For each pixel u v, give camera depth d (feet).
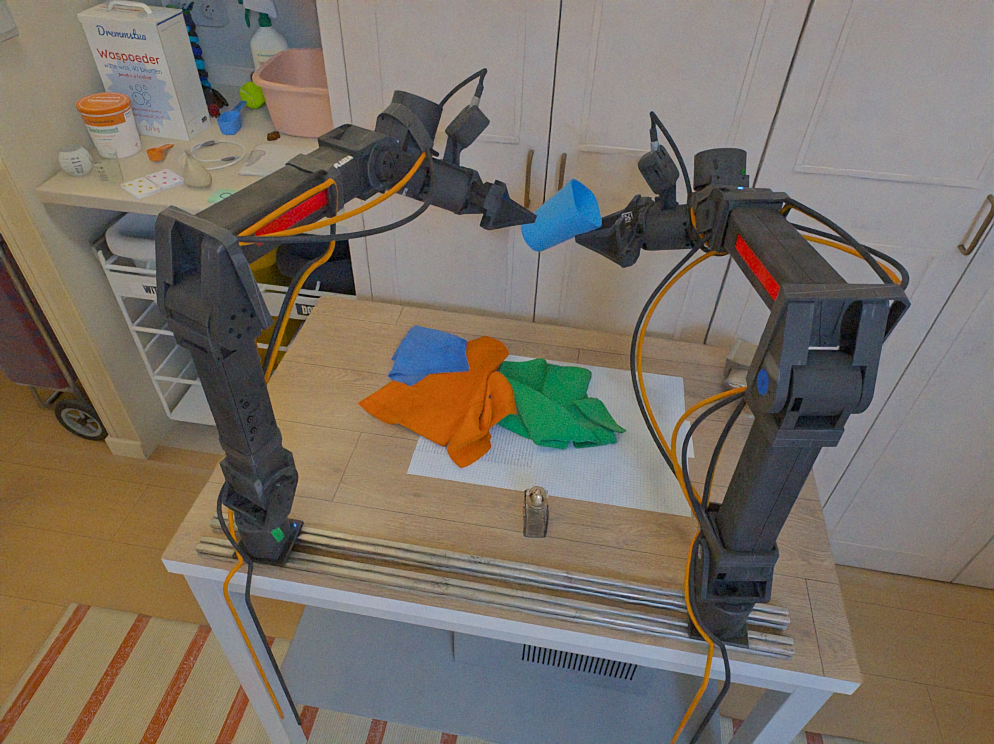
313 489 3.252
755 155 3.745
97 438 6.828
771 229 2.233
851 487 5.342
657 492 3.289
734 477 2.343
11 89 4.633
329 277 5.194
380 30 3.645
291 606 5.624
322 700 4.341
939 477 5.110
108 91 5.349
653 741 4.213
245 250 2.104
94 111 4.945
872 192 3.771
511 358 3.985
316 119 5.433
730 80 3.511
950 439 4.848
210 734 4.877
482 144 3.973
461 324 4.212
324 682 4.424
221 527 2.828
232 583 3.070
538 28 3.503
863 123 3.541
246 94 5.837
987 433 4.755
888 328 1.900
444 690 4.405
